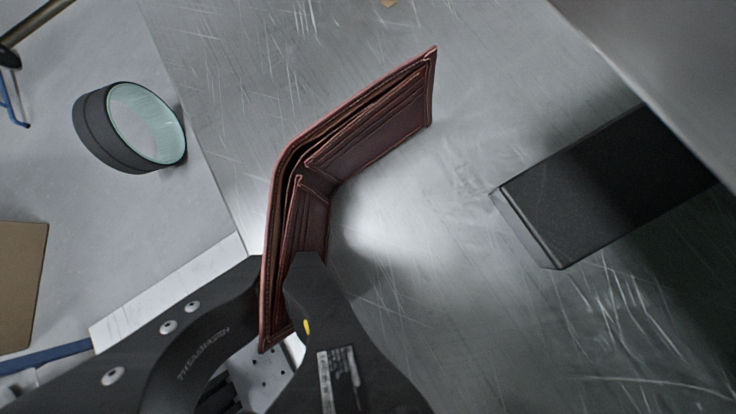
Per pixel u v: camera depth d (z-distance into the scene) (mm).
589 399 114
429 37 155
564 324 120
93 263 1062
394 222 141
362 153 130
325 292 83
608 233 97
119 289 1021
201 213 1013
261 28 178
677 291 114
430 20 157
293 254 108
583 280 121
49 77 1290
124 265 1035
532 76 141
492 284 128
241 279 92
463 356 125
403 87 104
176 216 1030
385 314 134
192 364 76
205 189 1028
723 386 107
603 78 134
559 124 134
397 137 138
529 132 136
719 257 114
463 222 135
